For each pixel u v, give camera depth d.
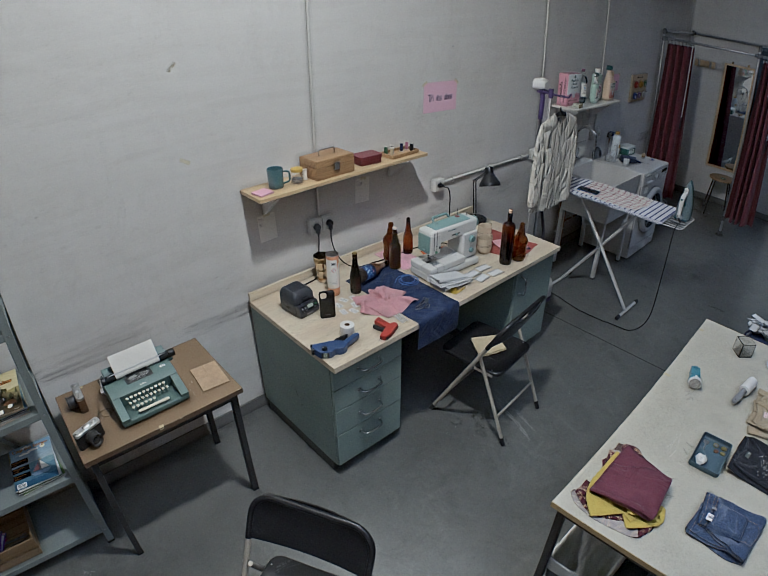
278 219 2.768
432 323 2.668
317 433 2.740
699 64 5.625
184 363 2.437
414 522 2.469
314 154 2.688
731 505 1.577
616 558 1.959
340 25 2.547
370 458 2.833
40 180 1.898
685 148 6.182
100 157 2.033
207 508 2.526
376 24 2.686
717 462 1.776
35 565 2.050
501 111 3.666
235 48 2.241
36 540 2.093
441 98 3.220
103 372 2.179
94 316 2.270
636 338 3.722
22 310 2.025
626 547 1.517
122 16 1.862
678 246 5.040
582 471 1.807
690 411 2.032
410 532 2.420
